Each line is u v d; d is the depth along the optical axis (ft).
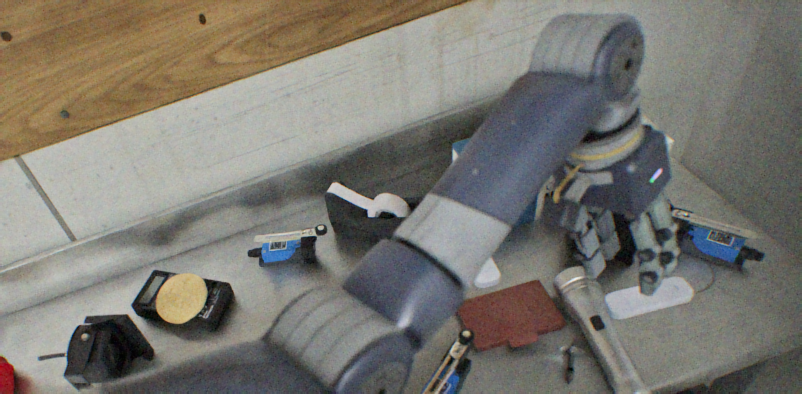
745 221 2.413
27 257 2.742
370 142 2.784
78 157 2.487
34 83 2.184
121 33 2.145
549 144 1.457
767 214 3.252
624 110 1.552
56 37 2.094
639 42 1.472
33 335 2.788
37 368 2.656
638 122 1.626
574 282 2.220
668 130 3.379
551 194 2.535
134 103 2.345
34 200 2.571
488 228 1.451
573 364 2.120
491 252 1.498
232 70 2.361
